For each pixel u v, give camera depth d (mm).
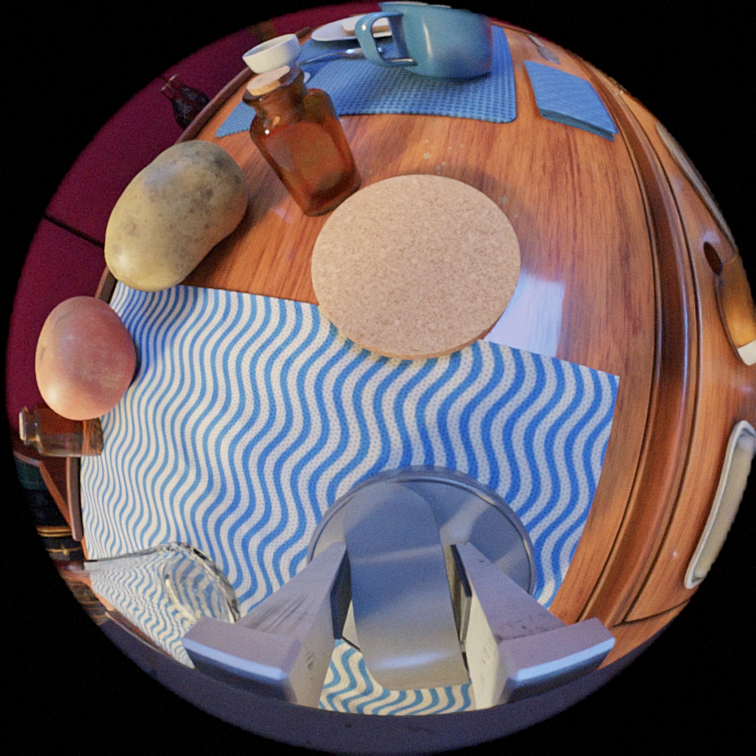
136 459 162
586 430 118
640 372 116
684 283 97
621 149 129
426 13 80
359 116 168
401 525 87
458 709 103
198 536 145
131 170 536
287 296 155
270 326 153
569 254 130
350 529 89
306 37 228
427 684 69
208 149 115
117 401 152
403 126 159
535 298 130
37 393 433
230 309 160
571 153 136
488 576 72
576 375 122
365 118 166
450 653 65
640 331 118
